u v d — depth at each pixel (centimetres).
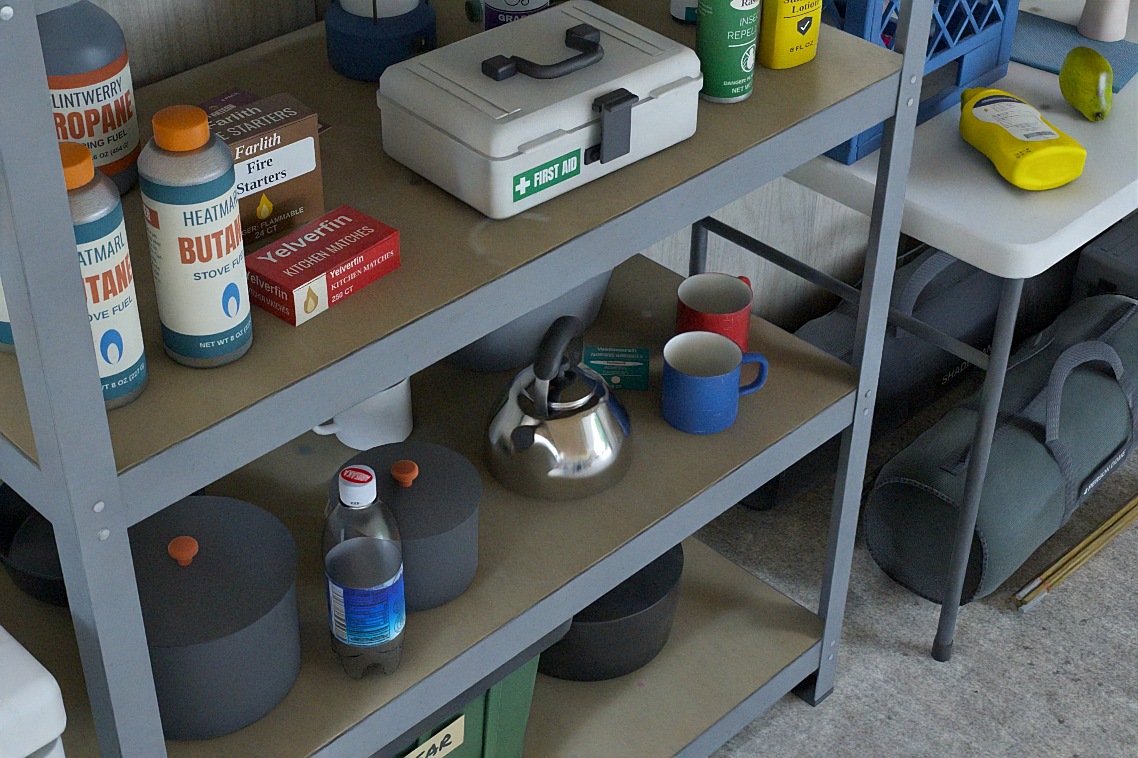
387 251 144.7
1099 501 266.4
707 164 161.5
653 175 159.8
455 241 150.2
